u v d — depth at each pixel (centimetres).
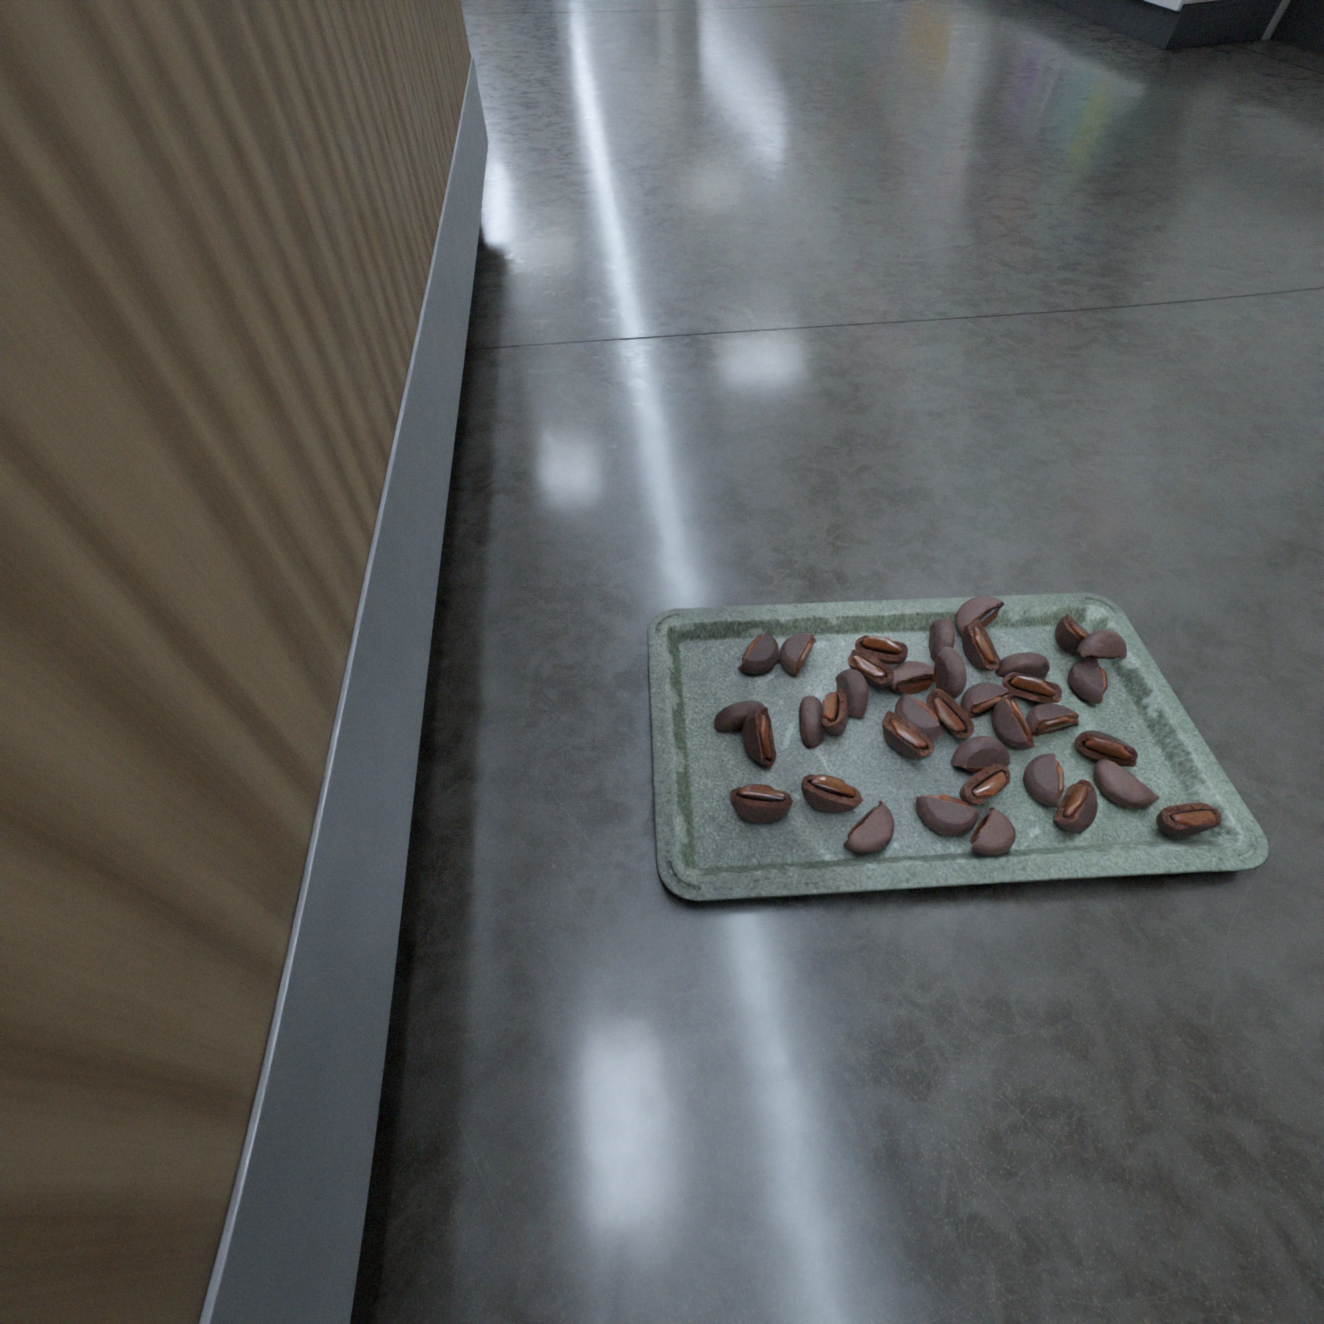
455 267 95.2
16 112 22.8
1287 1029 52.6
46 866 20.3
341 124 54.4
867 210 156.0
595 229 149.0
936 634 73.2
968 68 232.9
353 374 50.6
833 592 81.0
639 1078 50.3
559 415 104.0
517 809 63.7
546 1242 44.7
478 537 86.9
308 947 34.2
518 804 64.0
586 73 231.0
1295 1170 47.4
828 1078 50.3
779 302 127.5
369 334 55.3
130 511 25.3
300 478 39.8
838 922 57.3
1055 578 82.5
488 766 66.5
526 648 75.7
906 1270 43.9
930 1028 52.4
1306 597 80.6
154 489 26.7
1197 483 93.9
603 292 130.0
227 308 33.7
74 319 23.8
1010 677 70.1
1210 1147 48.0
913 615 76.4
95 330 24.7
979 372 112.1
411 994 53.8
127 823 23.5
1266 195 158.2
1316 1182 47.1
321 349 45.0
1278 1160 47.7
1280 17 239.6
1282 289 129.6
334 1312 33.8
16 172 22.4
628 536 87.0
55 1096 20.1
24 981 19.4
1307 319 122.3
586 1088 49.9
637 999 53.6
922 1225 45.2
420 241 77.1
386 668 50.2
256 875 31.0
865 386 109.3
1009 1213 45.7
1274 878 59.7
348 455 47.9
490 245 143.7
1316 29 229.8
